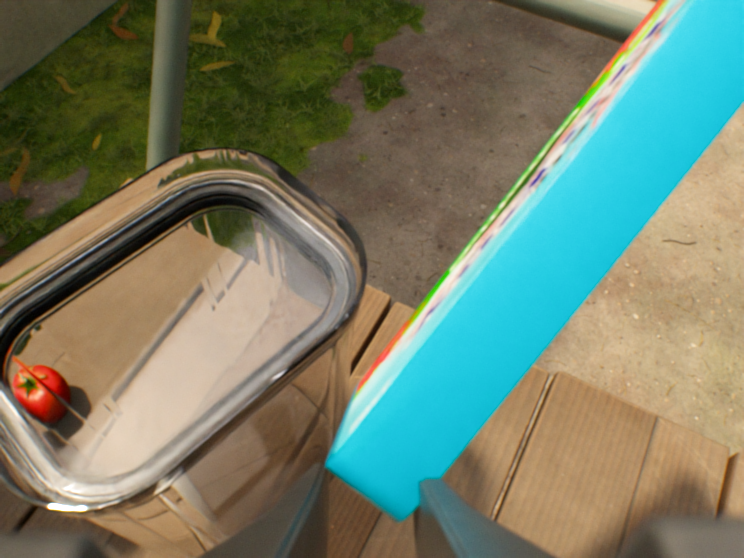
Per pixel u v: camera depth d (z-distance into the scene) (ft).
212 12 6.426
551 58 6.163
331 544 1.409
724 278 4.793
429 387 0.397
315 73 5.891
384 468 0.401
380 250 4.851
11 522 1.417
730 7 0.373
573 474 1.509
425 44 6.225
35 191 5.084
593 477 1.507
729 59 0.374
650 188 0.382
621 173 0.382
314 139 5.476
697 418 4.171
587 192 0.384
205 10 6.442
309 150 5.404
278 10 6.470
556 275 0.388
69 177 5.173
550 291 0.389
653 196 0.382
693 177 5.354
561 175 0.384
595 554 1.412
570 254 0.387
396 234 4.939
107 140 5.411
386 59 6.085
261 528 0.305
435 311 0.468
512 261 0.389
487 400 0.395
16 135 5.420
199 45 6.133
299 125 5.565
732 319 4.596
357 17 6.437
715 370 4.367
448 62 6.085
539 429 1.569
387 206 5.090
